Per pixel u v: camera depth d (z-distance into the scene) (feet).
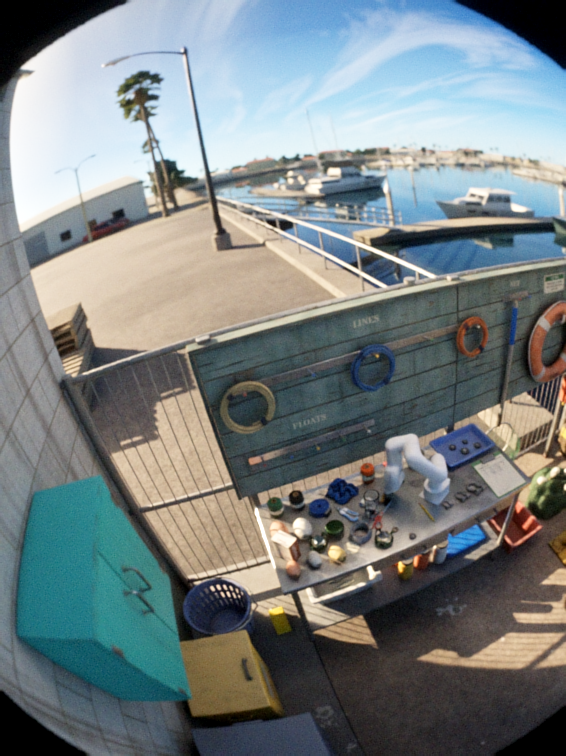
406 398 7.144
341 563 5.933
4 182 3.785
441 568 7.487
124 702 3.122
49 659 2.331
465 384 7.436
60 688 2.109
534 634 5.739
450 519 6.186
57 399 5.377
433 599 7.563
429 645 6.554
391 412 7.204
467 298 6.485
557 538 7.672
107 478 6.668
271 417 6.232
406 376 6.908
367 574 7.733
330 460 7.338
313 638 7.128
